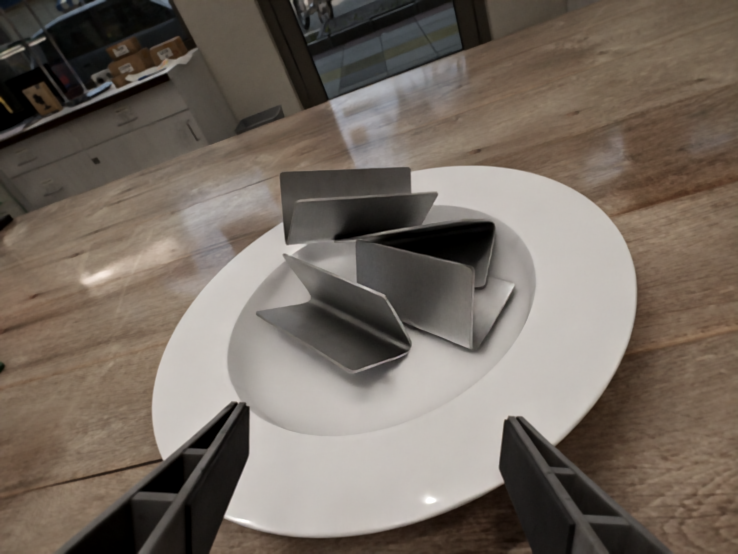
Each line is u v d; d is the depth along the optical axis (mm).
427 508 136
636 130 325
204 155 659
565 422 142
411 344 230
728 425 160
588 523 80
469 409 161
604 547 74
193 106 2321
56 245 571
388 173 276
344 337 238
